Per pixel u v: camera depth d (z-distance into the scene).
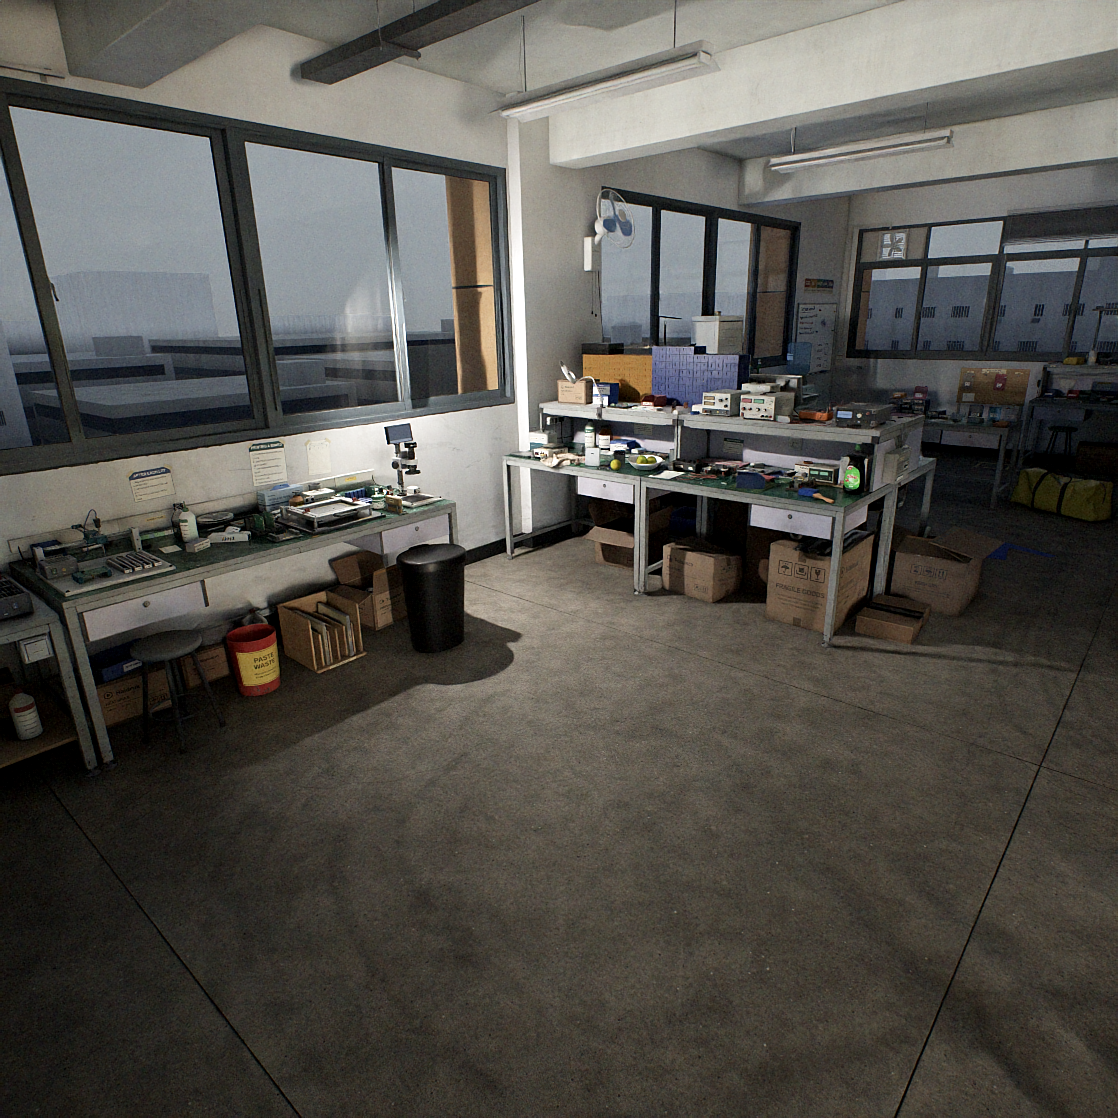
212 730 3.305
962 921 2.186
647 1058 1.804
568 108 3.710
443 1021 1.911
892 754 3.013
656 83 3.354
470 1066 1.795
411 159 4.434
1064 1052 1.796
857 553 4.213
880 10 3.601
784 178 6.941
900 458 4.043
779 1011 1.918
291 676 3.793
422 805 2.763
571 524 6.087
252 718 3.398
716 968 2.048
